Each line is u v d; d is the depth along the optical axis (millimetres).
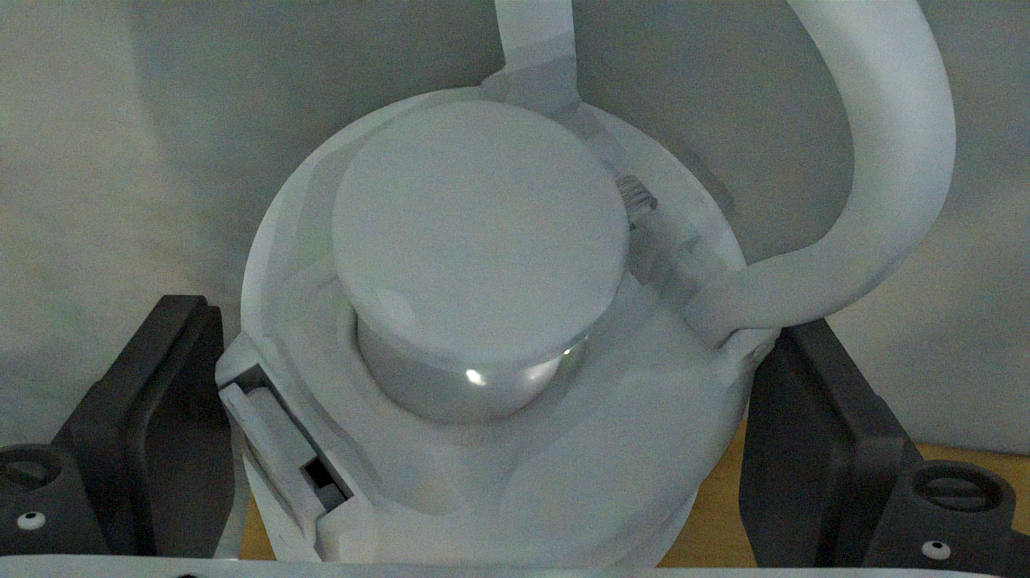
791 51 220
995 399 365
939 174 99
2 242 336
